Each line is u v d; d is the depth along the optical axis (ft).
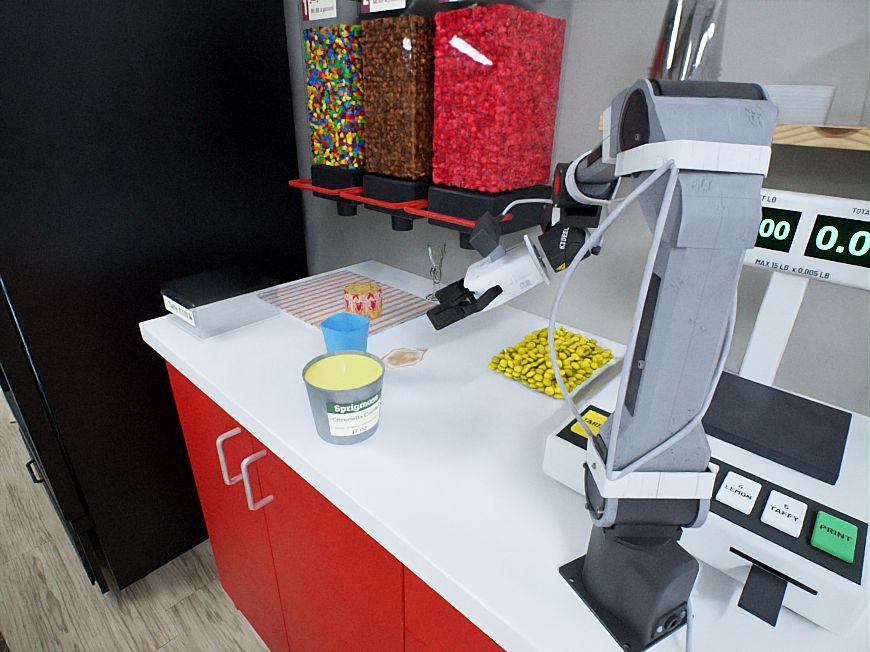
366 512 1.770
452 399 2.428
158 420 4.267
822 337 2.325
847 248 1.795
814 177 2.166
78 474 3.902
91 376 3.761
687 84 1.056
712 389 1.178
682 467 1.225
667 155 0.990
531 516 1.756
